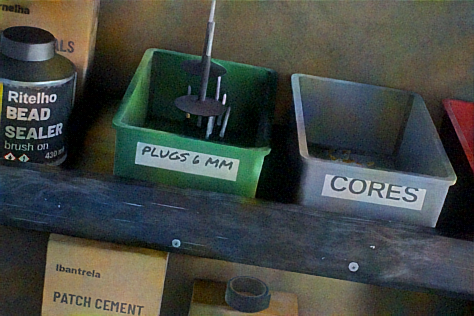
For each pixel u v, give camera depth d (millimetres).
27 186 811
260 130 939
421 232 816
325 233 819
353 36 1018
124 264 1088
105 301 1108
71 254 1086
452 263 826
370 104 1008
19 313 1209
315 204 837
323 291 1176
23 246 1166
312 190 831
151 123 1010
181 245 829
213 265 1166
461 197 892
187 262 1166
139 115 951
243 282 1143
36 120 858
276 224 818
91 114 1013
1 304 1204
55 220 823
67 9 939
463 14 1000
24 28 878
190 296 1187
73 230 826
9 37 851
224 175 828
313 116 1013
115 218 820
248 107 1011
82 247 1084
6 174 807
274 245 826
